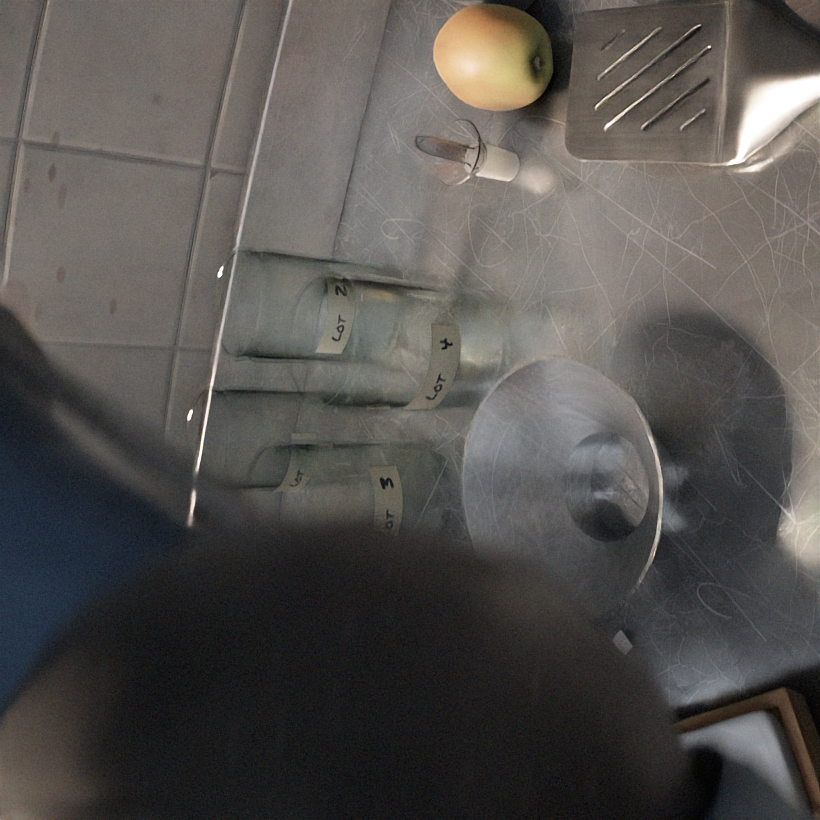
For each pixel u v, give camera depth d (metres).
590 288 0.460
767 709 0.325
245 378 0.681
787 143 0.357
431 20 0.580
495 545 0.438
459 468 0.551
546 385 0.415
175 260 0.622
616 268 0.445
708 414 0.397
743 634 0.376
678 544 0.410
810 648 0.346
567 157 0.473
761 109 0.359
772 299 0.367
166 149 0.583
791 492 0.358
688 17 0.385
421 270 0.587
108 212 0.575
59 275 0.571
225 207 0.629
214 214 0.626
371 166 0.640
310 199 0.652
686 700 0.400
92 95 0.534
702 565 0.397
